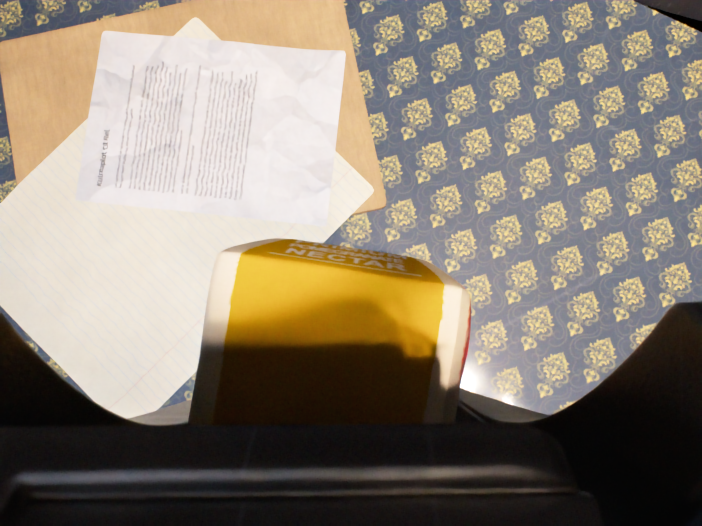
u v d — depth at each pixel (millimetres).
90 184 393
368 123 393
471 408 90
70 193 393
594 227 386
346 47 399
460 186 391
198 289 387
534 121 394
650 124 392
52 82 402
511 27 401
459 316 61
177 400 381
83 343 384
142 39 403
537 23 401
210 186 389
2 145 402
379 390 60
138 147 395
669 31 398
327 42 399
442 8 404
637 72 396
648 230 385
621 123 392
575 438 53
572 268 383
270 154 391
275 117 393
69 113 399
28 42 405
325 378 60
